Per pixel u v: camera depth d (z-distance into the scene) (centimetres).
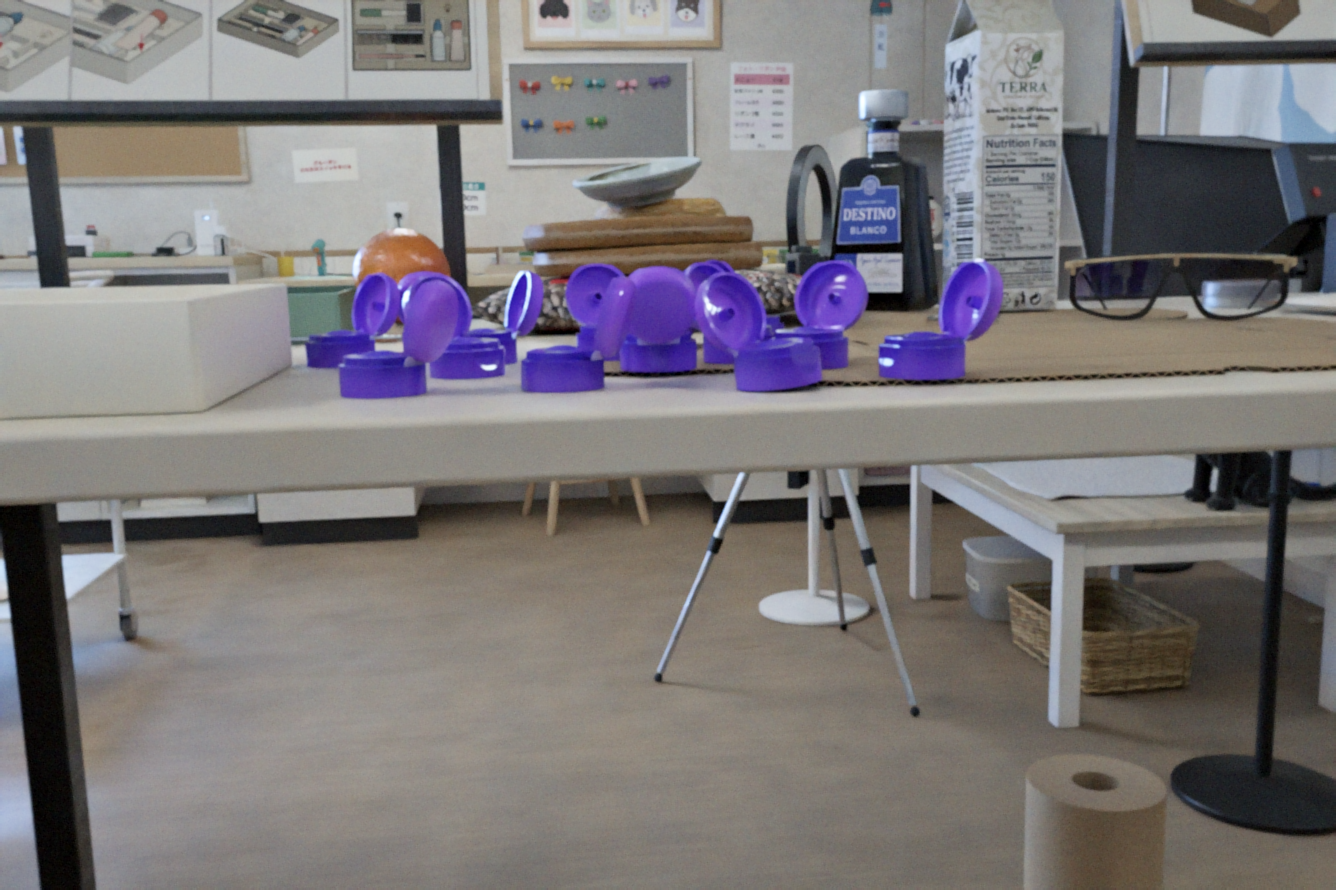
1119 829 99.3
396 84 96.4
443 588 318.1
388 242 101.3
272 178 399.3
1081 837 100.1
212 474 47.1
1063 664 217.6
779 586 312.9
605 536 370.5
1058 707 219.0
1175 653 235.0
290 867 176.7
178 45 95.3
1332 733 215.9
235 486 47.3
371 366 53.7
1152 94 354.6
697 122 411.4
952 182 99.0
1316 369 55.8
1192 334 73.6
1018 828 183.3
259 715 234.4
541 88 403.1
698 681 246.7
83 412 49.7
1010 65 94.3
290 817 192.1
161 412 50.0
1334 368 55.9
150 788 204.0
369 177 402.6
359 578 329.7
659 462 49.0
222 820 191.8
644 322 57.9
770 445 49.4
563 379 54.3
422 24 97.7
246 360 58.1
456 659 263.2
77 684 254.0
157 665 264.3
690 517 393.5
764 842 180.5
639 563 338.4
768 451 49.4
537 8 399.1
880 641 268.7
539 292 68.0
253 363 59.6
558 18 400.3
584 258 87.8
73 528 376.7
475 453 48.1
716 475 376.0
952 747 212.5
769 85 411.9
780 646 266.8
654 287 57.2
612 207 90.8
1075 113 403.4
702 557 343.3
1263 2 105.4
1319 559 287.9
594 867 174.4
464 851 179.9
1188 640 234.7
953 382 54.3
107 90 94.0
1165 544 217.1
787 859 175.4
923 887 167.3
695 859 176.0
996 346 68.9
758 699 236.4
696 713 230.1
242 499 388.3
